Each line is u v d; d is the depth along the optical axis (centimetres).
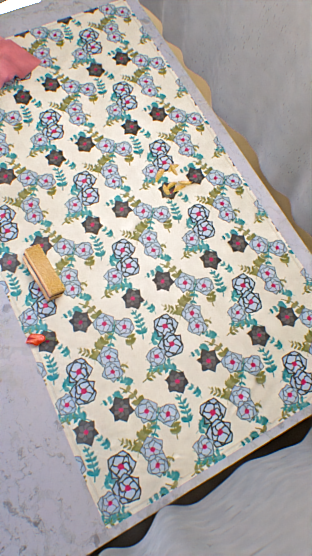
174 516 80.8
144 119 122.5
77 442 94.2
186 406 98.1
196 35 117.8
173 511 85.2
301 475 67.2
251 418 98.2
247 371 101.6
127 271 107.6
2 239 108.1
